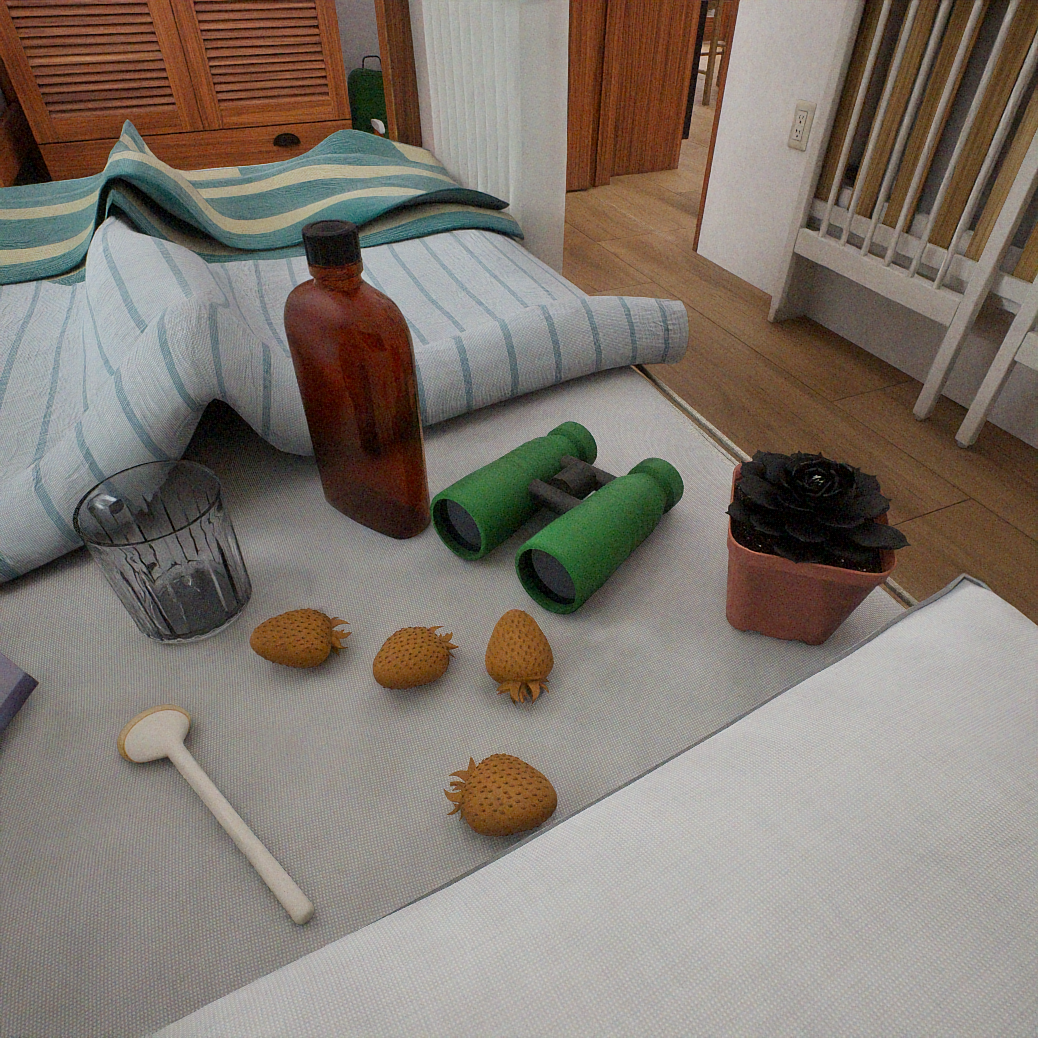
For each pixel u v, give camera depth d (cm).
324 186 114.0
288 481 55.8
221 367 47.9
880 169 156.6
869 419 158.9
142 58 233.9
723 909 20.5
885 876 20.7
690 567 48.2
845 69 153.7
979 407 143.5
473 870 26.1
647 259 235.2
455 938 20.8
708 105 440.3
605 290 215.1
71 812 34.9
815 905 20.2
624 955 19.8
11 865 32.9
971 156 137.5
